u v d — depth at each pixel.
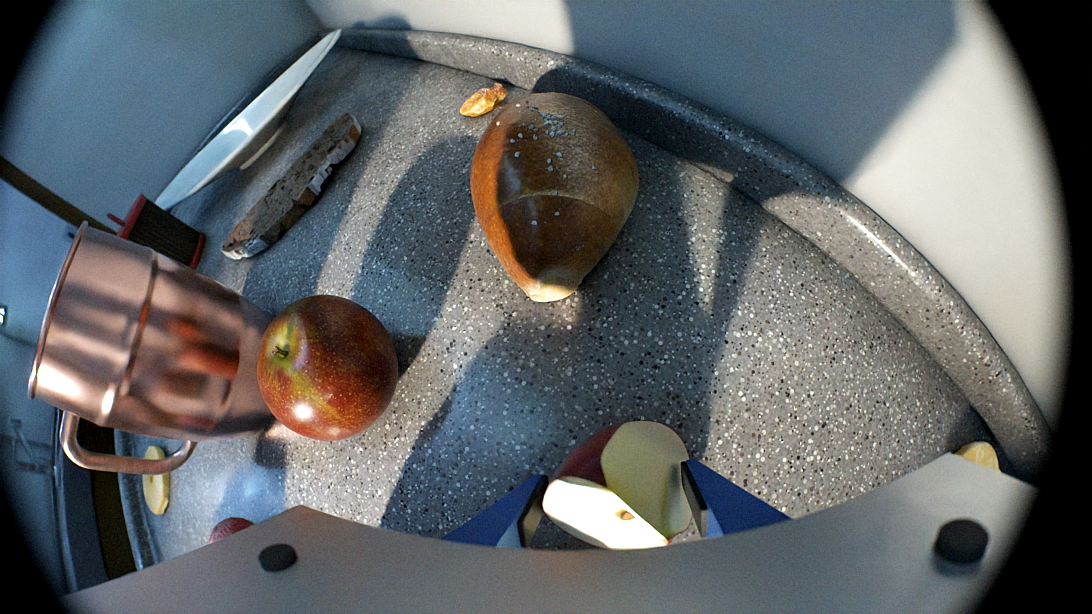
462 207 0.182
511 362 0.141
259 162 0.305
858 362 0.099
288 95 0.259
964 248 0.055
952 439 0.064
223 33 0.304
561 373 0.134
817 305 0.114
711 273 0.134
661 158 0.163
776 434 0.101
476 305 0.156
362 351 0.112
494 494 0.121
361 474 0.136
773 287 0.123
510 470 0.123
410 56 0.286
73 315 0.051
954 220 0.055
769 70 0.092
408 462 0.134
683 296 0.133
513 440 0.128
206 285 0.127
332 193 0.224
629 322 0.135
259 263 0.221
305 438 0.150
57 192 0.187
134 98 0.244
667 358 0.125
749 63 0.097
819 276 0.118
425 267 0.172
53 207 0.187
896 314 0.095
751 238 0.134
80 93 0.154
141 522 0.151
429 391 0.145
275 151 0.300
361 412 0.111
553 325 0.143
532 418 0.130
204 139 0.390
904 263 0.080
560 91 0.187
